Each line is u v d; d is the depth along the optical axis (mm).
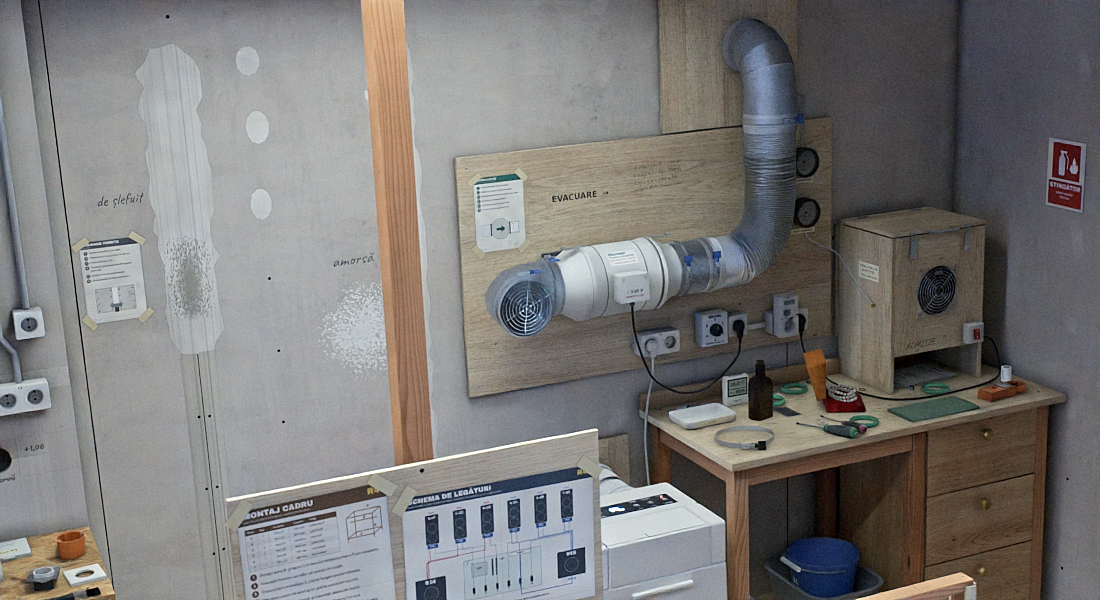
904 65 4611
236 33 3773
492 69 4071
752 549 4777
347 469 4152
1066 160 4308
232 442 4001
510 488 2156
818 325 4669
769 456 4044
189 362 3906
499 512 2157
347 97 3925
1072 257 4344
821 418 4324
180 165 3787
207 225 3848
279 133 3872
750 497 4729
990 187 4628
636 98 4265
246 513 2001
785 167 4258
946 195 4784
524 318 4106
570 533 2213
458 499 2126
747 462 4018
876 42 4552
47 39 3596
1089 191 4244
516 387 4289
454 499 2123
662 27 4233
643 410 4467
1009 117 4505
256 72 3815
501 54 4072
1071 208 4317
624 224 4316
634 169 4291
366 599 2101
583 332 4338
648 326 4422
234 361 3955
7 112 3501
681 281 4203
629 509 4065
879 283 4471
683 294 4255
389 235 2010
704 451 4133
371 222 4025
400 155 1992
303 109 3884
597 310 4108
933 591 2469
